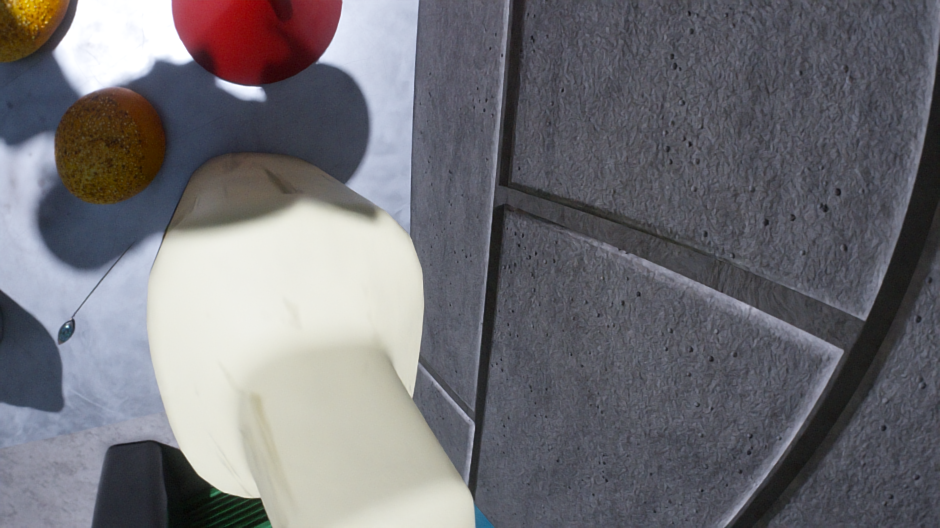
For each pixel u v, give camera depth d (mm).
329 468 71
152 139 171
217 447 106
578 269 188
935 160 59
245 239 103
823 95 84
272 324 102
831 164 87
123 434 887
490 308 261
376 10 247
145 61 166
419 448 84
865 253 82
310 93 243
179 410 102
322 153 266
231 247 100
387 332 130
